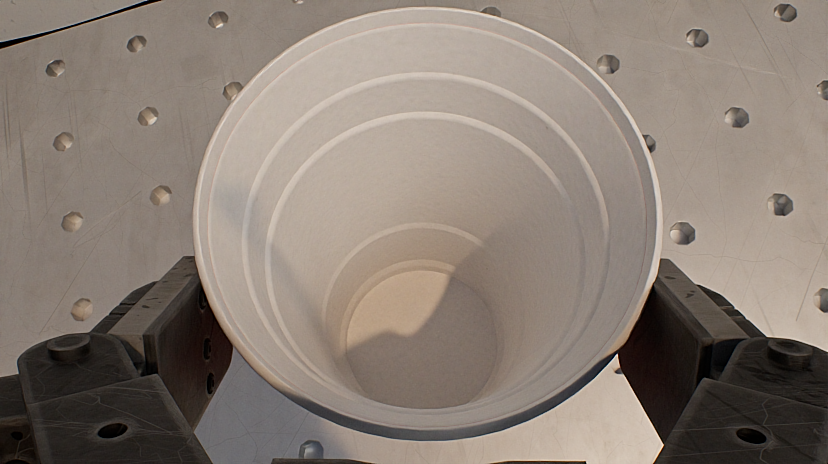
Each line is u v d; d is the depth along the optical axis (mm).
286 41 420
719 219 358
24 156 412
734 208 360
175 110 412
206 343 119
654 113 381
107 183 400
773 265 348
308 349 156
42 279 385
